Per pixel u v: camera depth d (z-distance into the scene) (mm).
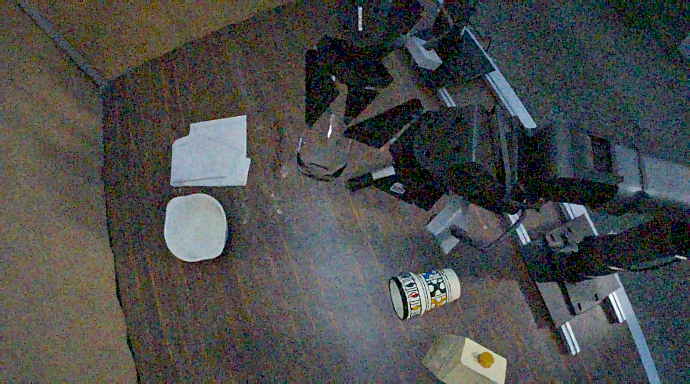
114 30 839
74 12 728
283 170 816
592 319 642
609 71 1679
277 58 938
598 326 635
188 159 830
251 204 792
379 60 459
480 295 687
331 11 990
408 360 652
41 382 409
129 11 808
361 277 719
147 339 693
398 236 744
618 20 1822
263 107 882
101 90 944
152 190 823
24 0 600
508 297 680
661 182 255
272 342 682
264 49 954
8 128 522
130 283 741
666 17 1605
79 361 514
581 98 1625
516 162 285
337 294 710
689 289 1228
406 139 382
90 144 834
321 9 996
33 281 491
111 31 837
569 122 286
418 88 871
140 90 943
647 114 1569
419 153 304
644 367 586
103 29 820
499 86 837
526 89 1661
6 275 431
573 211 711
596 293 629
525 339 645
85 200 738
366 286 712
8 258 449
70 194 686
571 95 1634
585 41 1762
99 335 608
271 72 921
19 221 496
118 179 842
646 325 1206
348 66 459
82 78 867
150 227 788
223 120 875
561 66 1703
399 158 383
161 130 884
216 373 662
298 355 670
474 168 273
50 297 512
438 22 739
